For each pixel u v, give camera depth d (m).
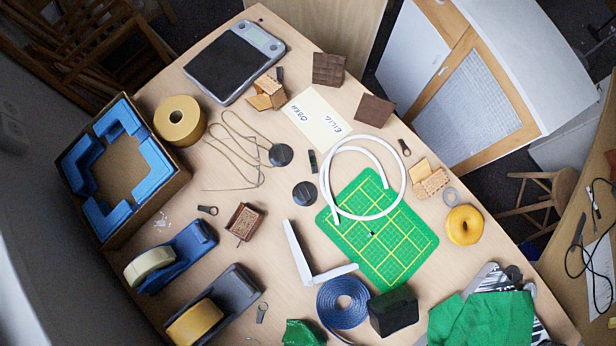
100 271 0.514
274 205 0.589
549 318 0.524
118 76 1.592
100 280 0.492
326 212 0.583
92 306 0.414
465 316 0.484
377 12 1.061
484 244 0.571
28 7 0.853
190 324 0.410
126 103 0.573
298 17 1.168
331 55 0.537
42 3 0.911
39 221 0.423
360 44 1.287
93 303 0.422
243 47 0.642
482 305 0.501
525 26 0.727
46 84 0.835
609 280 0.661
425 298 0.546
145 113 0.636
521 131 0.738
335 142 0.620
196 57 0.636
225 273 0.530
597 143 0.793
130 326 0.469
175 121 0.611
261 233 0.575
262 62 0.632
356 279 0.531
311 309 0.541
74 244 0.490
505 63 0.684
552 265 0.689
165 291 0.542
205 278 0.551
